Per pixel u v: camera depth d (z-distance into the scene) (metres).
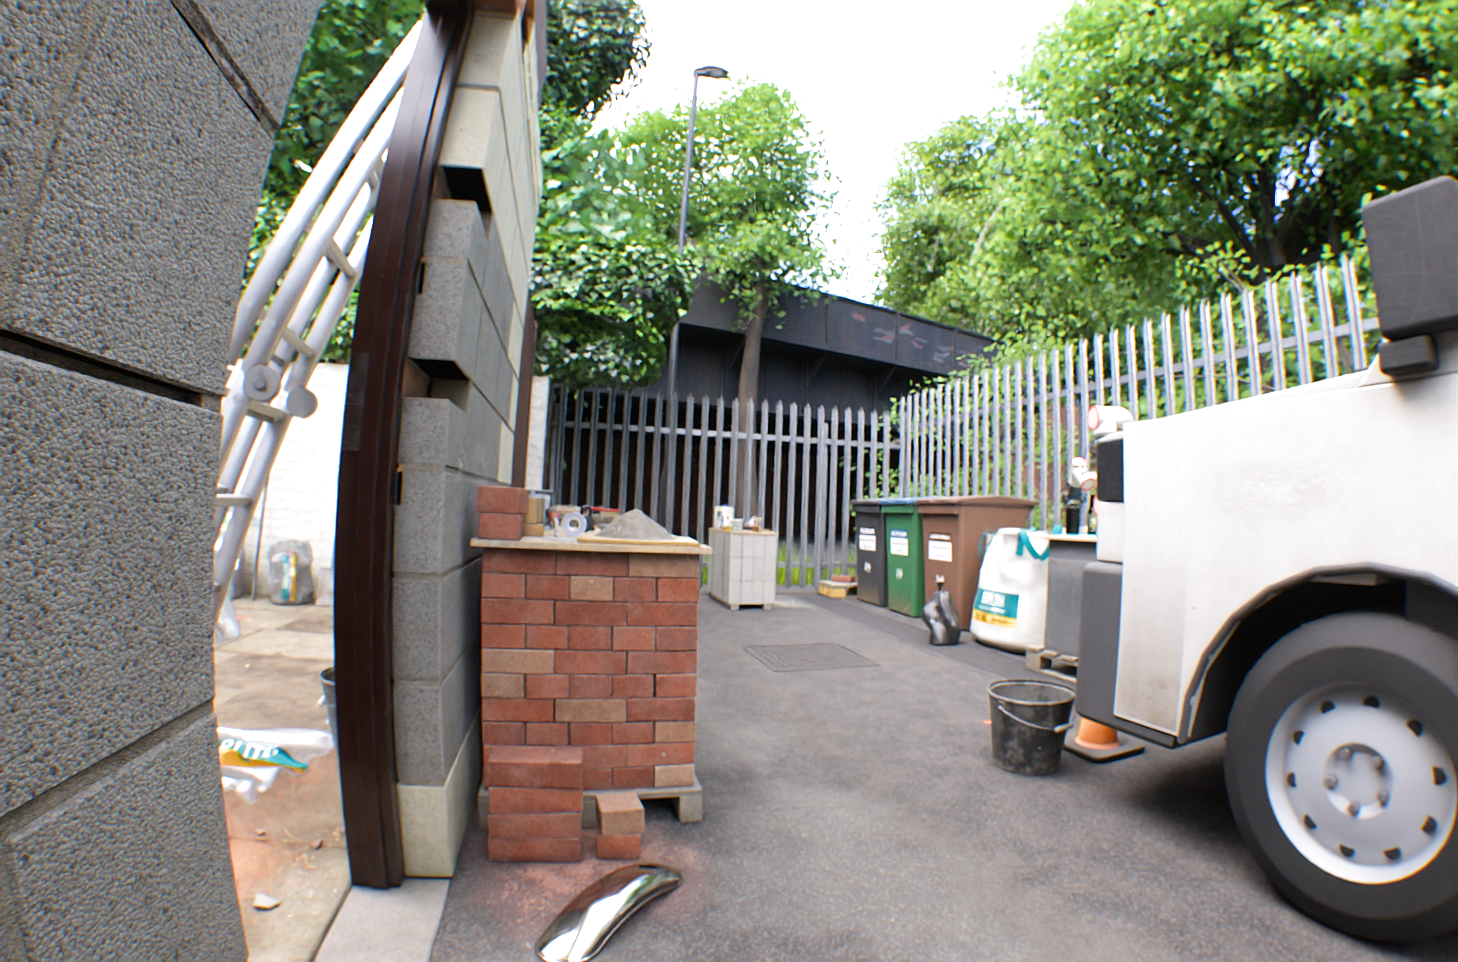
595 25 6.238
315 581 4.151
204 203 0.321
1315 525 1.029
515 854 1.250
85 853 0.206
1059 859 1.319
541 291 4.769
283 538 4.090
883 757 2.053
